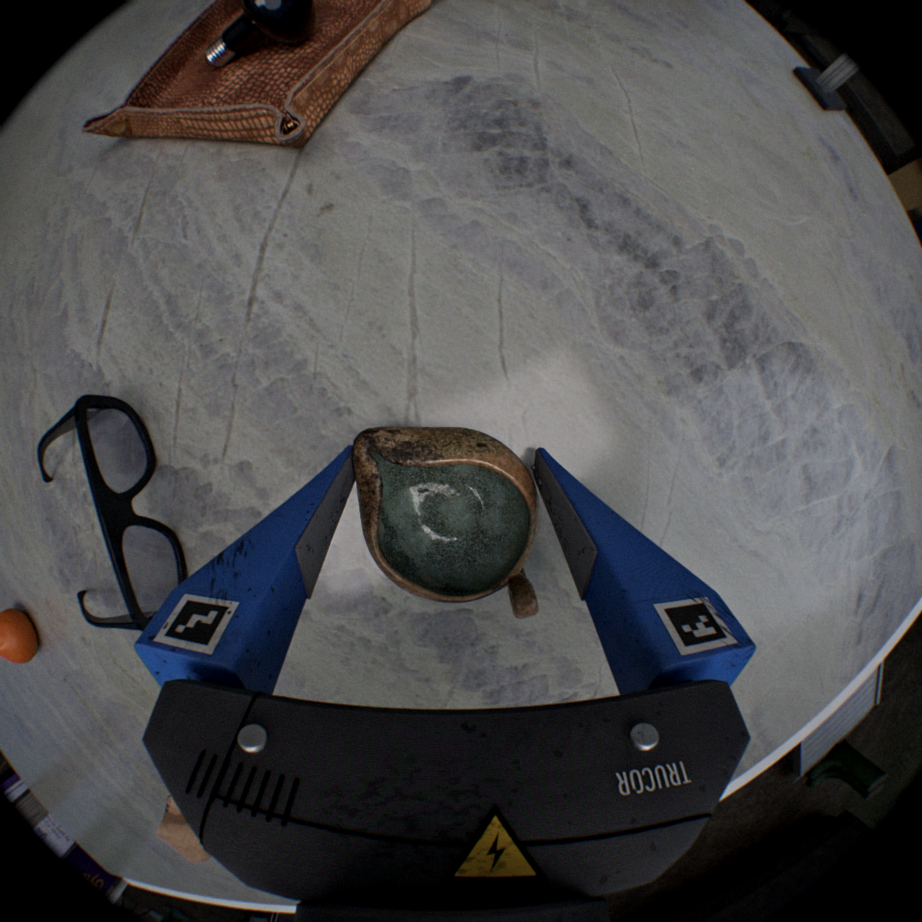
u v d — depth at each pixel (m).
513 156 0.204
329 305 0.211
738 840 1.100
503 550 0.205
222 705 0.058
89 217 0.204
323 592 0.223
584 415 0.215
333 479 0.161
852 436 0.214
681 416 0.215
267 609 0.091
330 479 0.160
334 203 0.207
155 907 1.255
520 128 0.202
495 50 0.196
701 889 1.142
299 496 0.144
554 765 0.052
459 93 0.200
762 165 0.200
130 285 0.210
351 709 0.062
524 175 0.205
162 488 0.219
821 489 0.217
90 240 0.206
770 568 0.221
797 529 0.219
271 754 0.051
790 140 0.196
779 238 0.205
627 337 0.212
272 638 0.092
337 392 0.215
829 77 0.158
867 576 0.223
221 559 0.103
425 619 0.224
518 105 0.200
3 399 0.215
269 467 0.218
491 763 0.053
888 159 0.670
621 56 0.194
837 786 1.091
